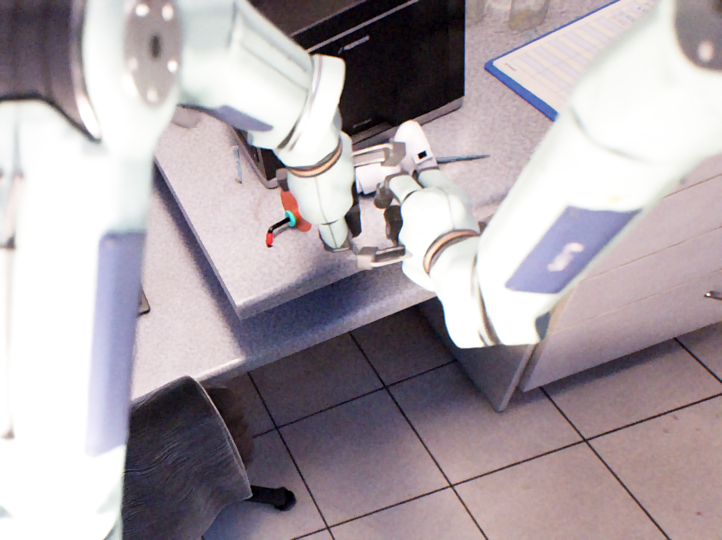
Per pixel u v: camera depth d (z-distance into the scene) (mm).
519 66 911
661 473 1352
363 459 1602
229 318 1074
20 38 299
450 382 1611
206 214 1010
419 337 1698
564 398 1493
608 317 1224
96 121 307
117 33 287
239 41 404
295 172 676
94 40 283
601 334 1277
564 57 889
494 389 1498
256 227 959
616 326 1263
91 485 373
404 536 1483
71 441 361
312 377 1760
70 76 291
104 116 303
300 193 704
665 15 280
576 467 1417
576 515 1374
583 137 362
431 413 1592
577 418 1463
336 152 649
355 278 1018
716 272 1172
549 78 883
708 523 1283
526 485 1437
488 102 907
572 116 368
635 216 391
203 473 1007
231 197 1007
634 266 1092
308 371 1773
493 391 1507
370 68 868
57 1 284
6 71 311
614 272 1094
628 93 318
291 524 1593
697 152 323
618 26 879
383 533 1503
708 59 260
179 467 954
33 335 341
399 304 986
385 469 1570
